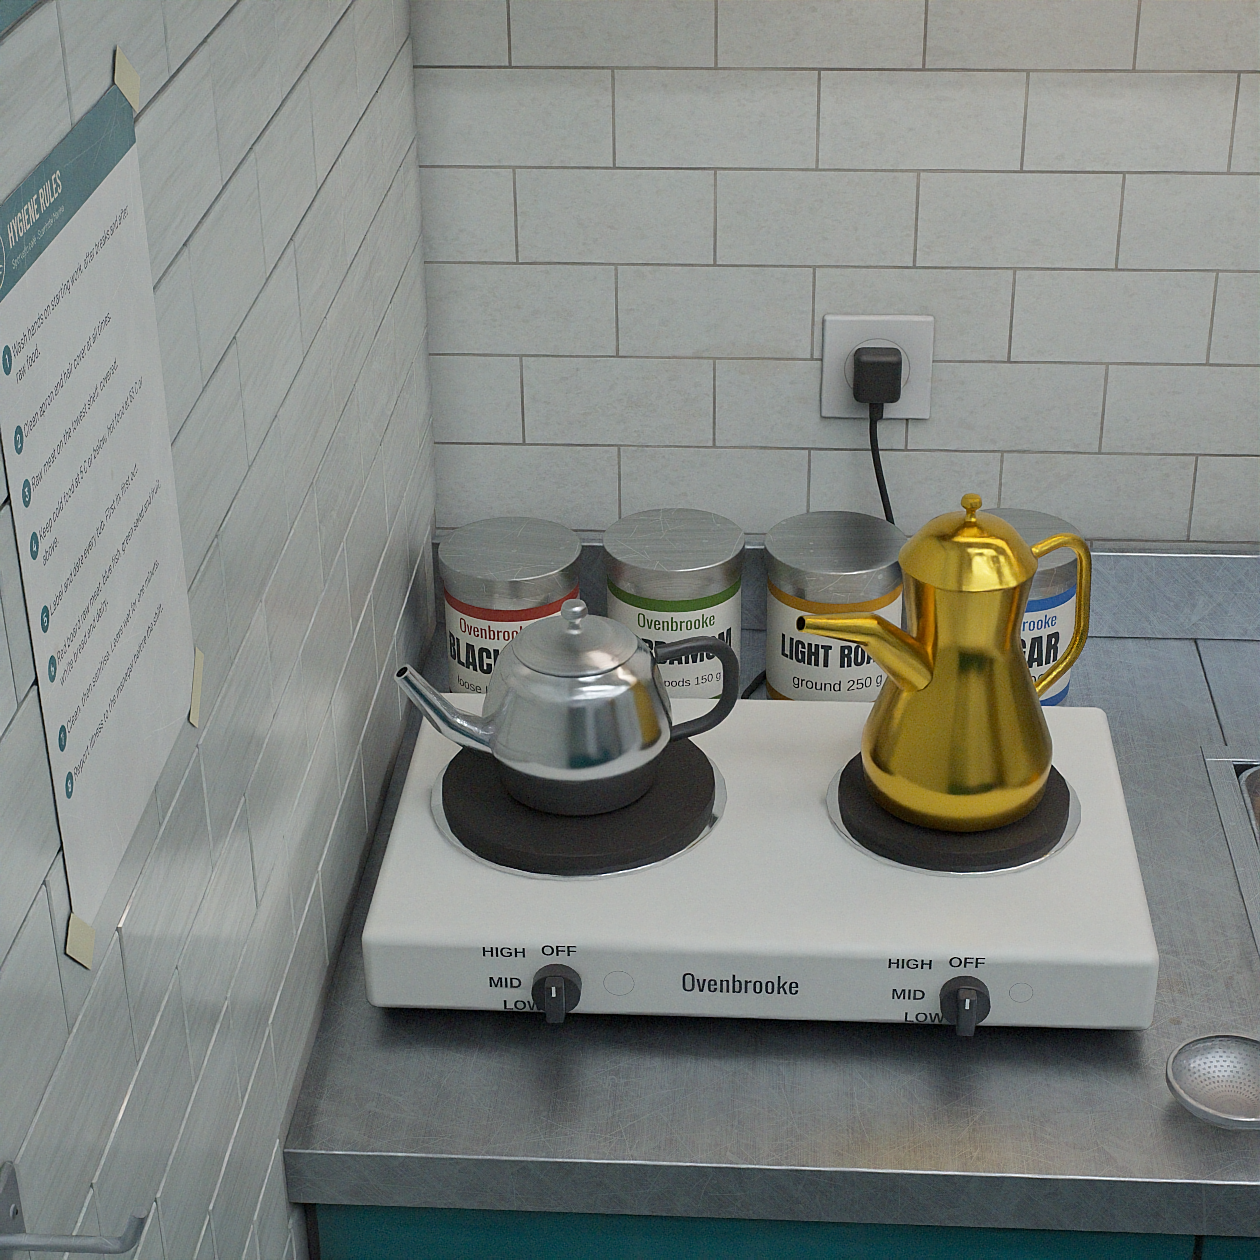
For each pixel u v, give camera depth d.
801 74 1.721
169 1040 1.094
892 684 1.497
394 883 1.481
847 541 1.753
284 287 1.308
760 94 1.730
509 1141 1.372
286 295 1.314
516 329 1.829
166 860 1.082
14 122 0.849
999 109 1.724
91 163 0.940
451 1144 1.370
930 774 1.476
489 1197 1.374
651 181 1.767
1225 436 1.834
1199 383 1.815
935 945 1.418
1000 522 1.456
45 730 0.897
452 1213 1.402
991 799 1.478
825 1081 1.416
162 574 1.060
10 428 0.848
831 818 1.534
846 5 1.696
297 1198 1.384
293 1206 1.401
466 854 1.506
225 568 1.183
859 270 1.789
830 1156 1.358
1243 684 1.829
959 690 1.464
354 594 1.542
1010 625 1.455
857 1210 1.361
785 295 1.802
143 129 1.017
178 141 1.076
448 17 1.718
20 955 0.875
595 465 1.880
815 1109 1.394
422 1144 1.370
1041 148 1.736
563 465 1.882
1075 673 1.847
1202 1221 1.349
